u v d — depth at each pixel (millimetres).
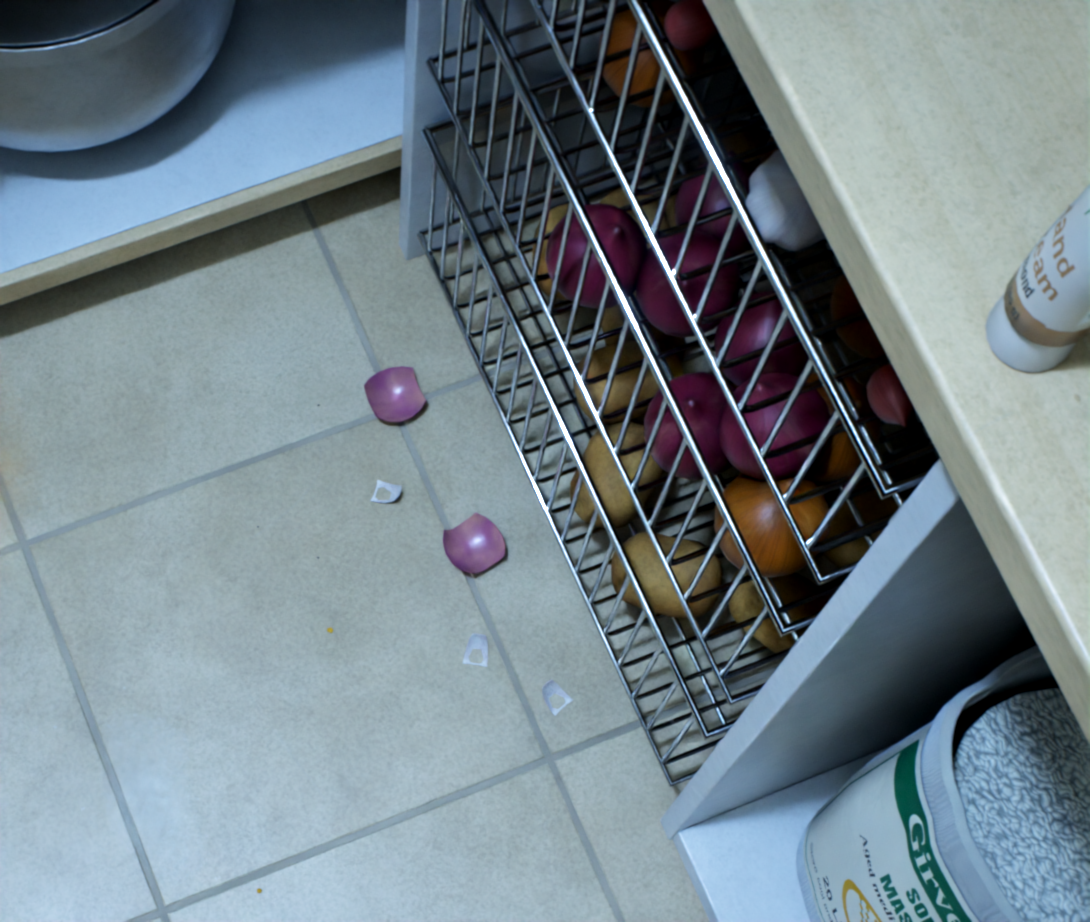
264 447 1484
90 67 1277
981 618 1007
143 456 1480
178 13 1290
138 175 1434
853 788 1193
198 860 1394
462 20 1130
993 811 1069
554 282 1149
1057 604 655
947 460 692
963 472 683
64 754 1413
